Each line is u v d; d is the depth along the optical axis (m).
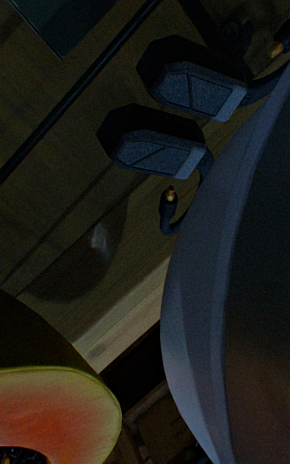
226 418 0.080
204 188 0.124
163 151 0.248
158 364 2.938
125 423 2.580
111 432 0.249
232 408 0.077
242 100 0.262
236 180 0.080
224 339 0.079
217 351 0.080
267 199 0.072
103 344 0.351
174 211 0.285
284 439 0.064
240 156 0.116
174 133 0.250
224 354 0.079
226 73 0.242
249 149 0.080
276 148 0.074
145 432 2.580
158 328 2.712
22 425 0.209
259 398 0.069
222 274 0.079
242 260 0.074
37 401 0.204
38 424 0.214
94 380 0.215
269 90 0.267
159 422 2.577
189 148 0.255
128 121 0.236
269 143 0.076
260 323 0.069
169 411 2.579
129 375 2.859
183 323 0.113
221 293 0.079
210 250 0.109
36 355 0.193
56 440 0.229
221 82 0.240
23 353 0.190
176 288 0.119
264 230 0.071
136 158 0.243
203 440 0.110
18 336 0.195
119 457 2.524
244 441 0.075
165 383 2.539
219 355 0.079
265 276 0.069
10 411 0.199
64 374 0.202
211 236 0.111
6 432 0.206
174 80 0.226
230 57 0.252
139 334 0.365
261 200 0.073
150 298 0.345
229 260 0.078
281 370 0.064
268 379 0.067
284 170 0.070
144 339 2.711
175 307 0.118
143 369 2.892
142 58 0.228
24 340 0.195
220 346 0.079
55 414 0.216
